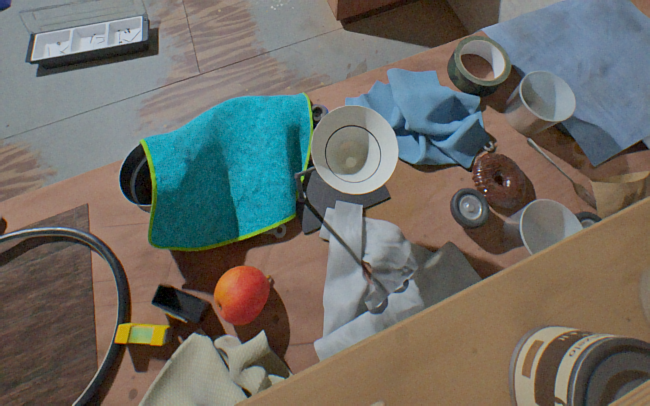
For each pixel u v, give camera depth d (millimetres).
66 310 638
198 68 1853
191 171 651
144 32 1838
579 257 368
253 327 630
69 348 612
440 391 318
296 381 320
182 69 1849
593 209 725
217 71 1845
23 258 676
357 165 637
